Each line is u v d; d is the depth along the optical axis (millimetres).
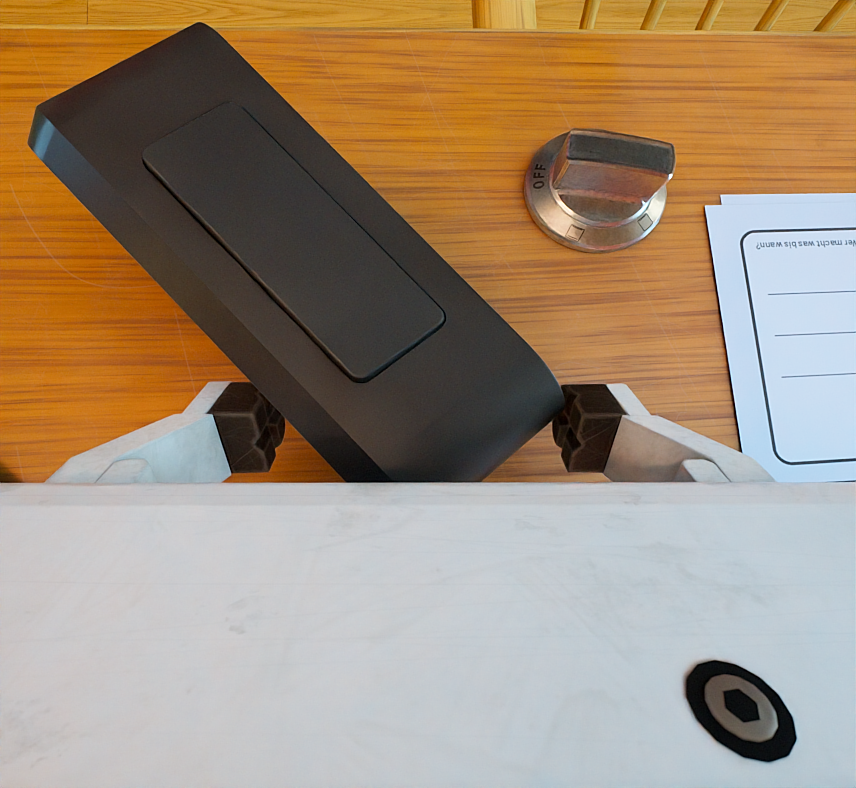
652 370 174
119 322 165
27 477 156
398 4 1035
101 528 56
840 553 55
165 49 99
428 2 1040
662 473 92
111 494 61
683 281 180
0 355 161
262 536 55
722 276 180
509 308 174
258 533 56
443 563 52
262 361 91
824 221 185
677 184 185
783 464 172
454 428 92
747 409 174
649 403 173
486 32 189
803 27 1093
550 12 1056
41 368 161
